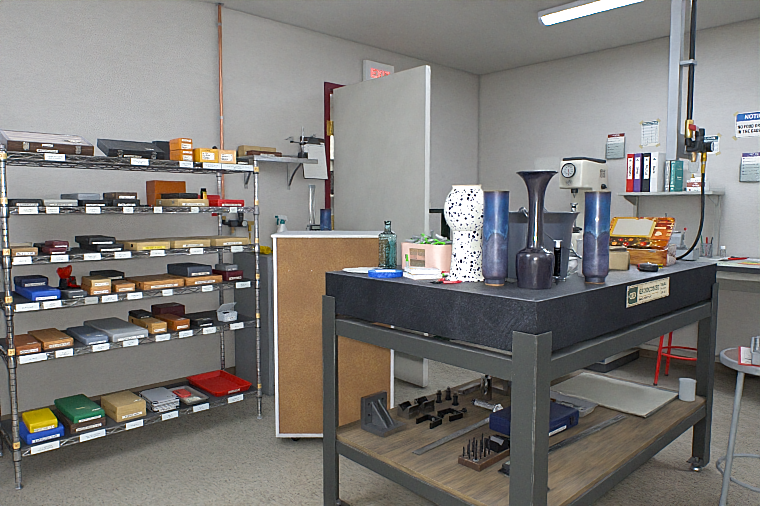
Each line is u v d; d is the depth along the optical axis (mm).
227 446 2834
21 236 2979
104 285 2635
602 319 1755
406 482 1873
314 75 4222
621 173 4607
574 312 1626
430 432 2172
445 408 2432
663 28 4097
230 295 3849
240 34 3785
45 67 3009
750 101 3917
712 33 4067
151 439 2914
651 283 2007
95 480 2473
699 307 2380
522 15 3837
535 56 4881
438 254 2079
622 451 2002
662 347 3954
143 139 3387
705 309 2437
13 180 2939
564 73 4926
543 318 1509
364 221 4116
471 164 5587
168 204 2911
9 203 2379
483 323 1611
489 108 5522
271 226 4041
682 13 2263
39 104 3000
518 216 1852
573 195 4353
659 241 2389
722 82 4037
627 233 2506
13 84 2913
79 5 3103
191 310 3661
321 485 2439
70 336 2732
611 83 4628
